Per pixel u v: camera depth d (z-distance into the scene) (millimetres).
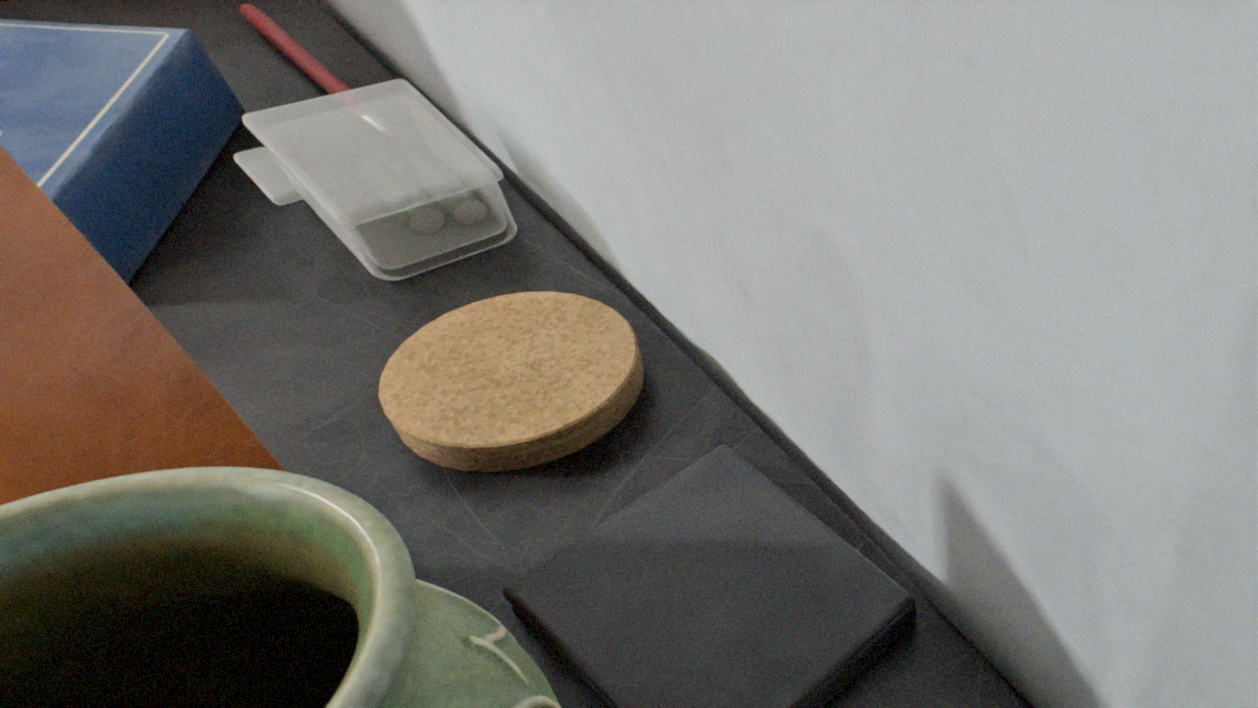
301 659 255
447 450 408
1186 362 225
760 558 378
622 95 396
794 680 347
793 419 442
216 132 536
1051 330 259
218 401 316
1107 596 308
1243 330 206
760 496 397
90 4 615
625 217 470
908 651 378
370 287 485
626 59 375
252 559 208
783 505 395
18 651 203
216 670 245
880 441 381
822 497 423
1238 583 253
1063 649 351
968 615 402
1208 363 220
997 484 326
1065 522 304
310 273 488
